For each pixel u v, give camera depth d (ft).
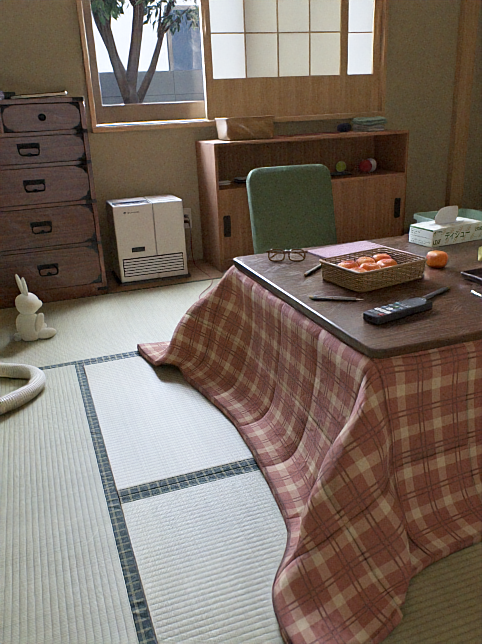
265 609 3.591
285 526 4.286
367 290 5.114
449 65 12.492
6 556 4.127
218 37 10.668
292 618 3.428
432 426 4.169
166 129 10.956
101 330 8.310
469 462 4.329
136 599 3.710
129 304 9.370
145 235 10.235
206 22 10.408
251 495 4.643
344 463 3.775
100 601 3.709
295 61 11.274
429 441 4.169
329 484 3.777
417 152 12.890
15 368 6.832
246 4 10.653
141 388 6.518
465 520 4.149
